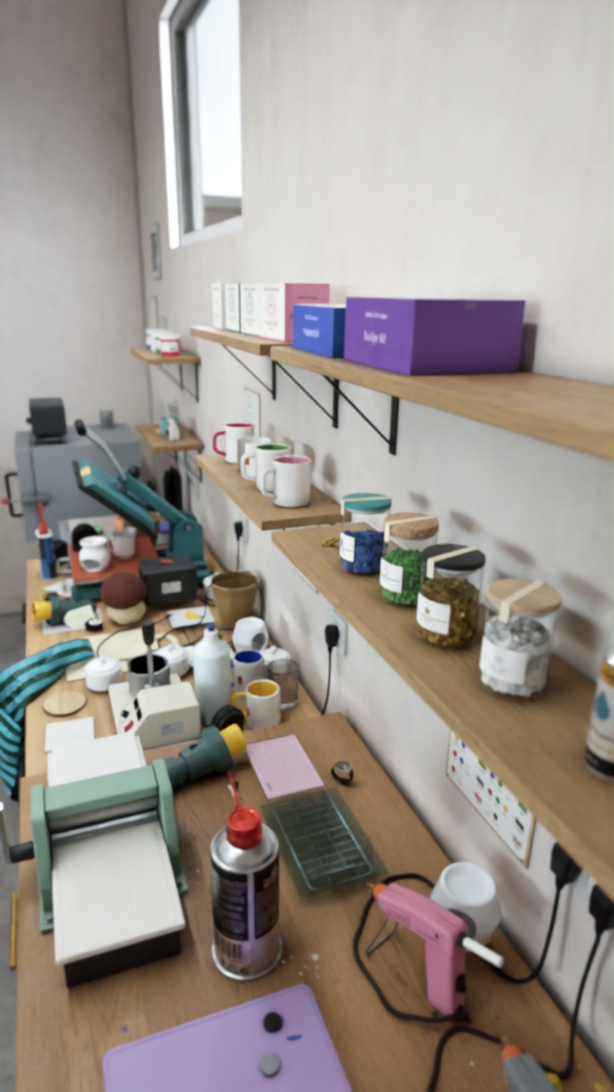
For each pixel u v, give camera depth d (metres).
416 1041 0.896
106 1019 0.917
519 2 0.814
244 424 1.861
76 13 3.196
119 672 1.812
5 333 3.534
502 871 1.061
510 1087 0.747
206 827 1.247
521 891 1.019
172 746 1.466
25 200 3.371
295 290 1.274
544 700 0.782
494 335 0.824
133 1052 0.876
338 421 1.456
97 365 3.742
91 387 3.769
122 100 3.374
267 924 0.953
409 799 1.341
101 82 3.319
